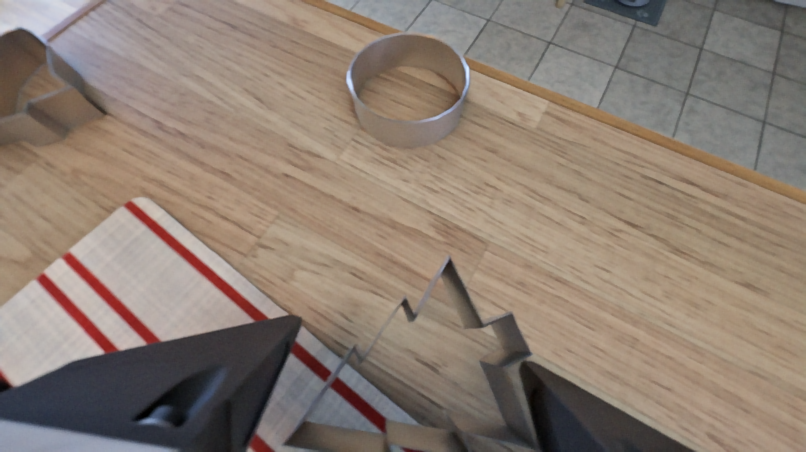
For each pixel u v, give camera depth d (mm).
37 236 179
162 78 222
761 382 152
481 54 1499
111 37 236
